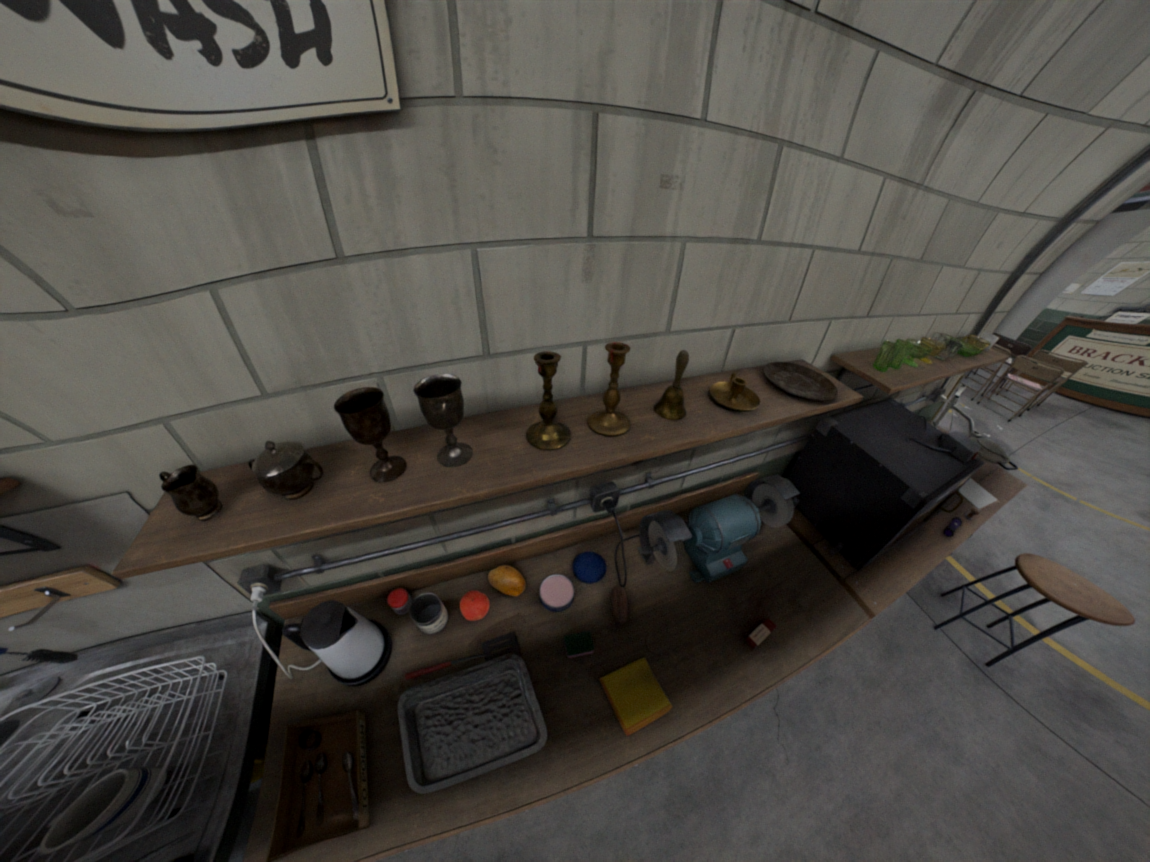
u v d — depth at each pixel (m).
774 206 0.635
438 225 0.483
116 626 0.713
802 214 0.666
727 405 0.756
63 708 0.636
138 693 0.703
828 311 0.890
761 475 1.373
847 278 0.833
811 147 0.569
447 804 0.612
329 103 0.328
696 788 1.197
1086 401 3.906
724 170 0.559
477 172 0.454
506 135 0.434
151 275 0.370
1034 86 0.627
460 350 0.622
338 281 0.481
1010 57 0.565
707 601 0.995
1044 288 1.269
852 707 1.379
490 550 1.031
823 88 0.496
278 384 0.538
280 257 0.429
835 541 1.165
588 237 0.571
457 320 0.585
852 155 0.601
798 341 0.926
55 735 0.643
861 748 1.240
